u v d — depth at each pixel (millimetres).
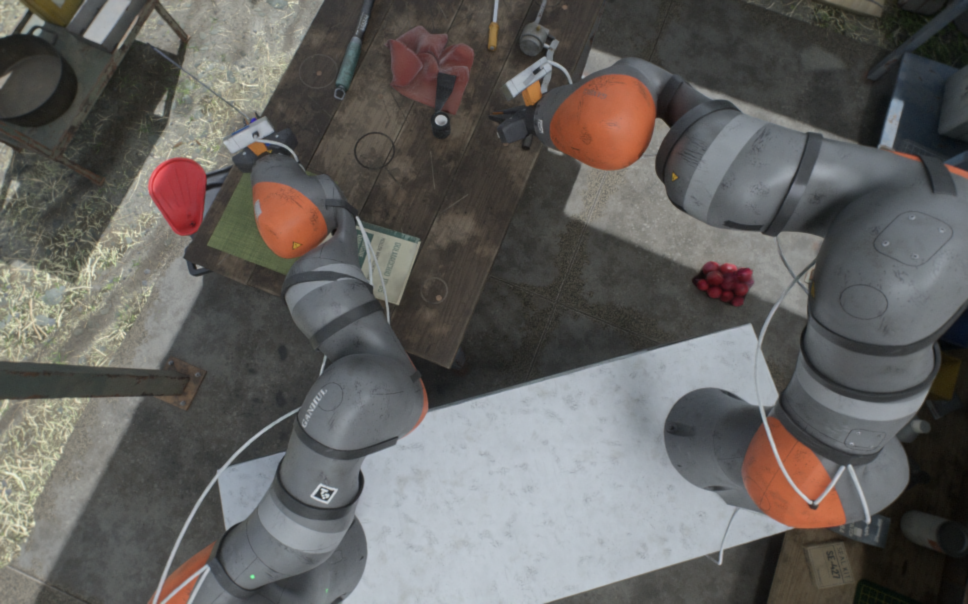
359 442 609
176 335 1883
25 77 1853
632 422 1093
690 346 1128
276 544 623
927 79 1911
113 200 1995
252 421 1821
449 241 1065
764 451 693
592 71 2116
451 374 1858
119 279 1930
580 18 1177
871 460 605
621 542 1044
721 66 2124
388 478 1068
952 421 1638
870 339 457
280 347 1875
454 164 1100
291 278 716
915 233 414
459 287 1045
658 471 1073
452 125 1119
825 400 589
